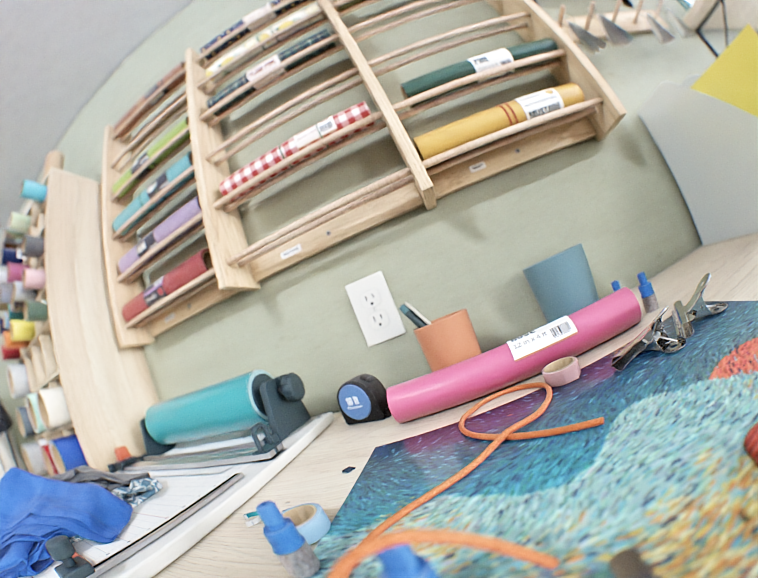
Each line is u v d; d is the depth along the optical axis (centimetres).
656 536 5.8
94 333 52.5
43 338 44.6
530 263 49.6
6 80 44.7
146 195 57.3
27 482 12.9
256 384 43.4
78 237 54.6
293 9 58.1
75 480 20.0
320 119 59.6
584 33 42.4
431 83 45.9
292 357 56.9
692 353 15.8
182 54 74.0
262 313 58.9
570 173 48.9
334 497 21.2
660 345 19.9
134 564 10.3
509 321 49.7
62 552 6.5
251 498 24.3
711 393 10.7
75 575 6.0
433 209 53.6
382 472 23.3
